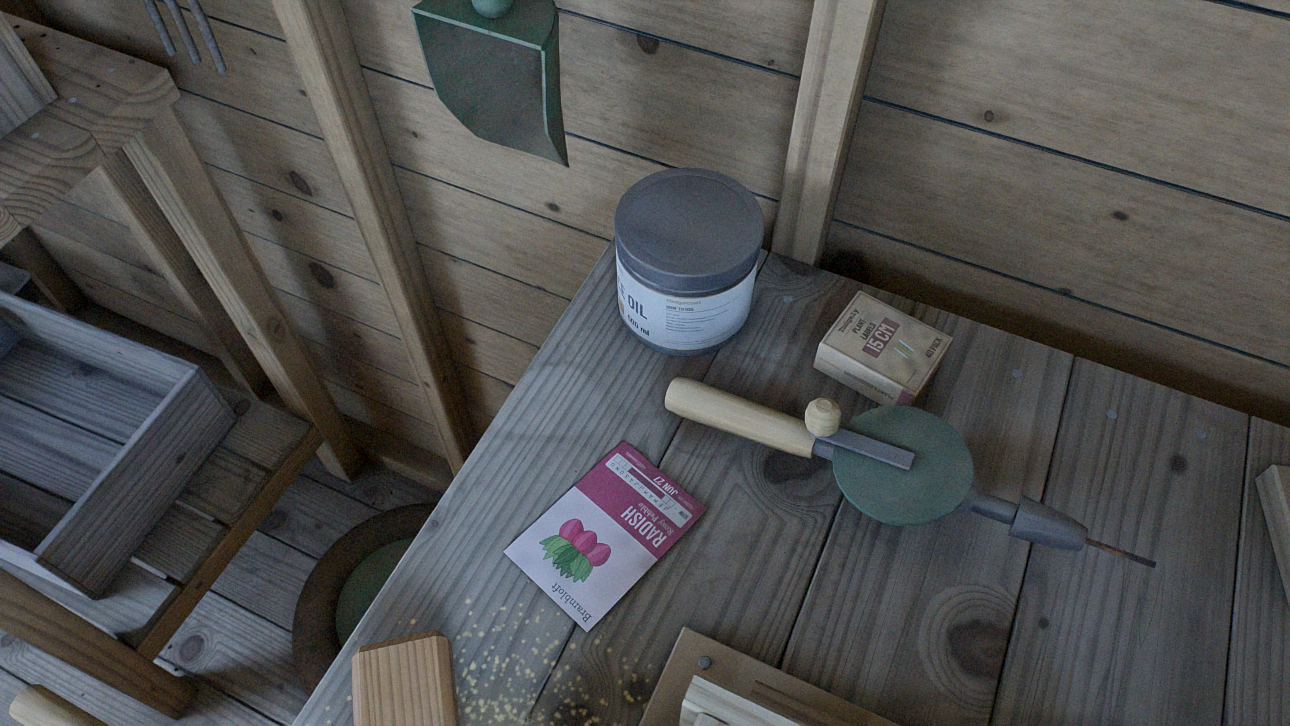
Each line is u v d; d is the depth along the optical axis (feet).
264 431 4.486
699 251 1.884
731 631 1.727
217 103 3.202
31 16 3.217
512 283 3.263
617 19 2.129
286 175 3.380
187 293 4.403
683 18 2.044
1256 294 1.942
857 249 2.365
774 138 2.198
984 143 1.950
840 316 2.047
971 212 2.108
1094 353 2.279
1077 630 1.729
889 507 1.713
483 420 4.364
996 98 1.855
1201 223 1.869
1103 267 2.063
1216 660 1.696
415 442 5.038
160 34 2.663
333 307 4.117
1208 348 2.110
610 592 1.763
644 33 2.136
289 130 3.131
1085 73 1.733
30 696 2.385
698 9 2.008
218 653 4.538
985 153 1.968
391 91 2.714
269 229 3.791
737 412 1.901
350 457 4.984
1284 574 1.775
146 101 2.858
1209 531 1.848
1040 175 1.950
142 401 4.562
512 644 1.712
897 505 1.713
